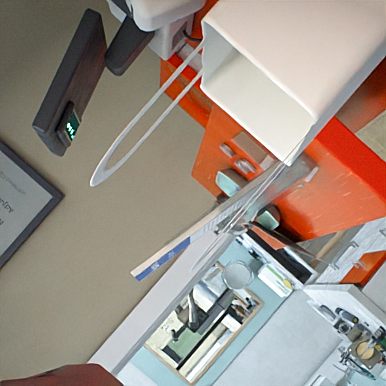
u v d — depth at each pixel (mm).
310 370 6497
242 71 844
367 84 1431
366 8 649
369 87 1435
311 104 646
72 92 1660
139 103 2465
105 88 2459
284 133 844
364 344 4262
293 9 648
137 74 2464
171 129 2472
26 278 2454
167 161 2473
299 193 1333
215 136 1441
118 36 1713
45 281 2457
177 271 2466
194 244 2468
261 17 647
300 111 844
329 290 4115
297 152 800
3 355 2453
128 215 2469
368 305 3754
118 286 2470
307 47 648
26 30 2442
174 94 2311
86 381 123
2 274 2449
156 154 2471
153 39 1830
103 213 2464
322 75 647
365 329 4225
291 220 1577
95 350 2469
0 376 2453
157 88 2468
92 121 2458
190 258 2468
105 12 2455
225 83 843
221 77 843
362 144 1023
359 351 4263
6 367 2454
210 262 2563
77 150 2457
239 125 1246
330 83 647
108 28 2456
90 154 2459
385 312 3767
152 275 2476
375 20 648
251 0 646
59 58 2449
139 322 2461
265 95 843
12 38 2440
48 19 2446
